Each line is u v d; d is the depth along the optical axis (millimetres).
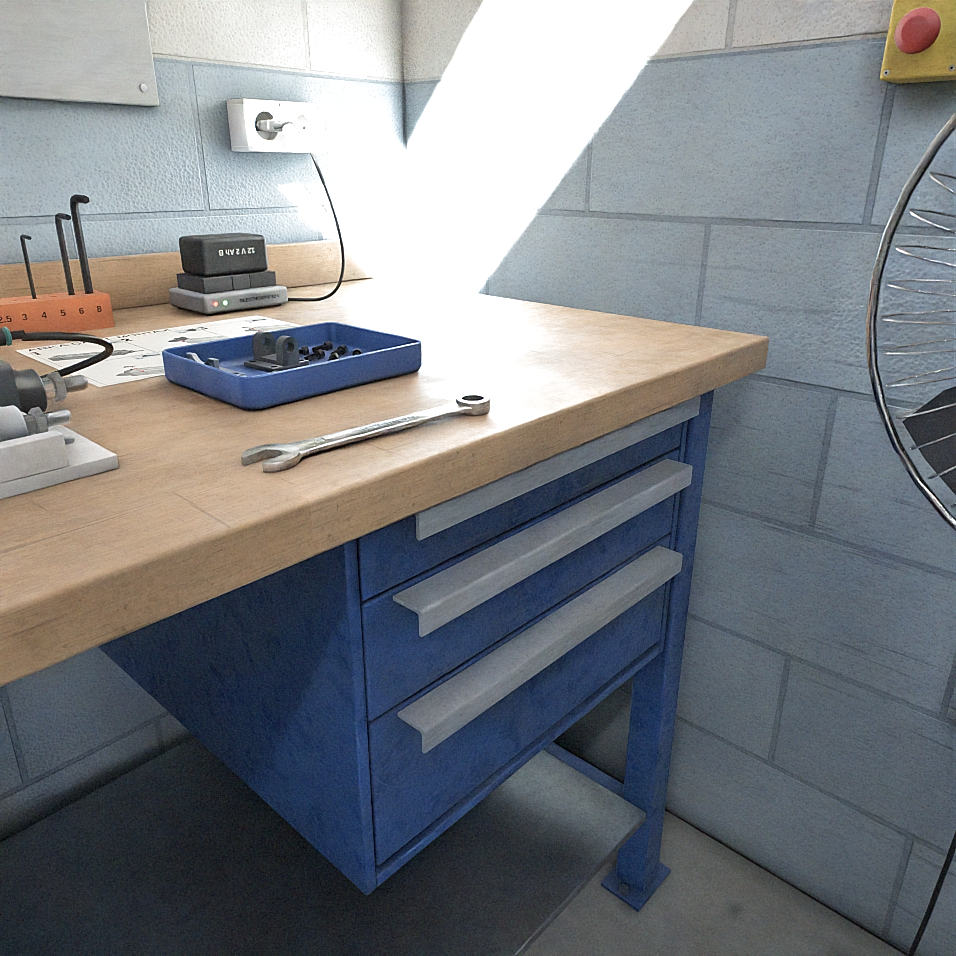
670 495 877
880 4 857
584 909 1204
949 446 567
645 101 1067
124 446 563
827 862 1193
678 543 999
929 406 565
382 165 1367
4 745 1134
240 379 631
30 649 372
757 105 970
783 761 1198
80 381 579
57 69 955
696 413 873
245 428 602
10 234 977
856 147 909
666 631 1049
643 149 1088
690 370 801
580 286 1219
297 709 698
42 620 373
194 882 1050
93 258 1042
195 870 1067
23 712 1142
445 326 982
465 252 1364
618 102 1095
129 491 486
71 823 1143
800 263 985
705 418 960
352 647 607
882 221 911
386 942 970
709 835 1345
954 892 1070
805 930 1175
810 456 1042
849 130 909
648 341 903
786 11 921
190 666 847
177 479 505
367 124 1323
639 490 831
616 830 1132
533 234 1254
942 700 1011
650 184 1094
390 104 1347
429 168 1369
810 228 966
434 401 673
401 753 687
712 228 1050
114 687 1240
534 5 1144
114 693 1242
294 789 748
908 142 873
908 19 768
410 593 630
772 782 1222
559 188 1198
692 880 1254
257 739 776
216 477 508
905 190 556
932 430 570
